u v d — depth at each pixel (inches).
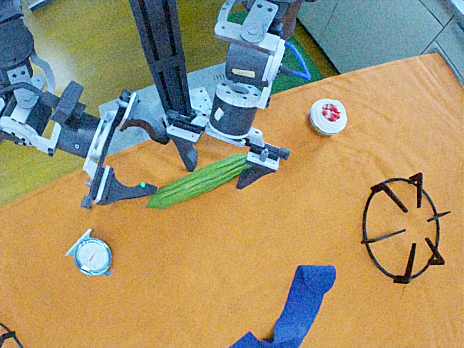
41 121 10.20
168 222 15.36
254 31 8.48
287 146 16.99
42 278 13.96
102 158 12.00
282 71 10.34
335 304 14.21
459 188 16.65
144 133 27.52
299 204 15.92
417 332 13.50
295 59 54.35
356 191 16.27
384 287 14.49
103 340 13.15
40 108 9.95
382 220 15.76
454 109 18.99
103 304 13.80
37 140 9.89
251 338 13.49
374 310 14.07
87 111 49.36
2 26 7.92
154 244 14.97
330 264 14.91
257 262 14.87
